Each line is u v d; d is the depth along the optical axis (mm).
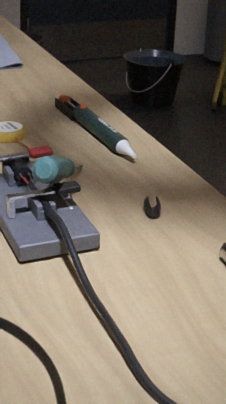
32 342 274
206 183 707
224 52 3532
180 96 3765
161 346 475
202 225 629
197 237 609
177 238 607
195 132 3299
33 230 573
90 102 912
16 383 436
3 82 977
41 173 565
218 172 2905
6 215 594
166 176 718
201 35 4517
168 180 710
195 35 4499
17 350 465
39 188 642
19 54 1110
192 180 712
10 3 3929
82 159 748
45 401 423
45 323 493
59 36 4143
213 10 4222
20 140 788
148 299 524
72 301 518
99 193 678
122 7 4216
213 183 2808
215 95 3532
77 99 921
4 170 651
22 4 3960
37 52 1123
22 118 852
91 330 488
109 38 4277
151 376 447
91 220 630
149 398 429
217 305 520
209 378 447
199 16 4447
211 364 460
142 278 549
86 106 834
